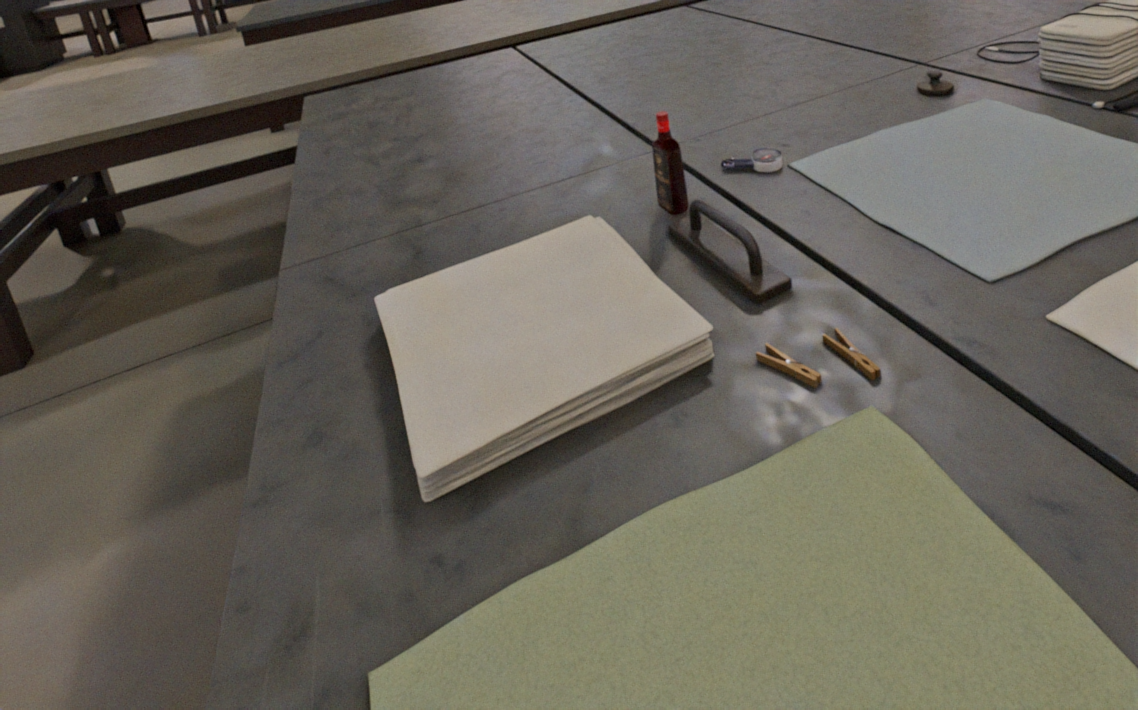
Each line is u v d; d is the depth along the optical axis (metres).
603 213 1.163
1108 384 0.673
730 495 0.606
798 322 0.821
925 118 1.333
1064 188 1.017
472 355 0.786
